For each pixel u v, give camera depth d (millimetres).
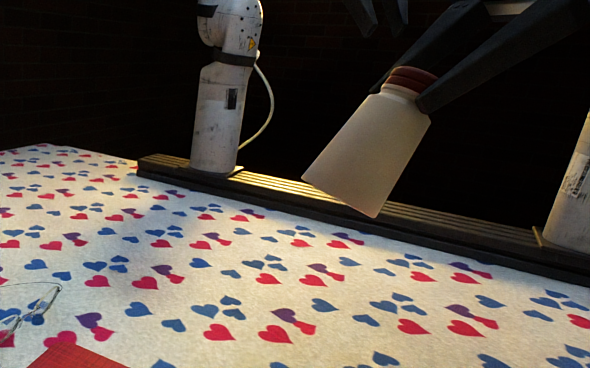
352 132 349
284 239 726
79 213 791
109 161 1152
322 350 458
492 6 350
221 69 856
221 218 802
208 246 686
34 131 2234
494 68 308
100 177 1011
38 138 2268
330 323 505
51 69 2231
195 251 667
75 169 1064
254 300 543
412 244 732
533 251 643
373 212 346
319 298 555
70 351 435
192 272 604
